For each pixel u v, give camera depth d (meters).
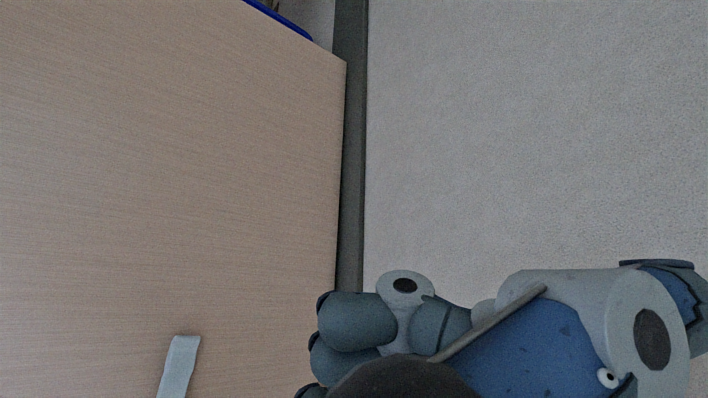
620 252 0.270
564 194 0.316
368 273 0.530
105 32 0.425
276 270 0.499
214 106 0.498
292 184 0.555
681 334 0.068
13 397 0.301
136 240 0.393
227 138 0.500
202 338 0.413
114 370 0.351
